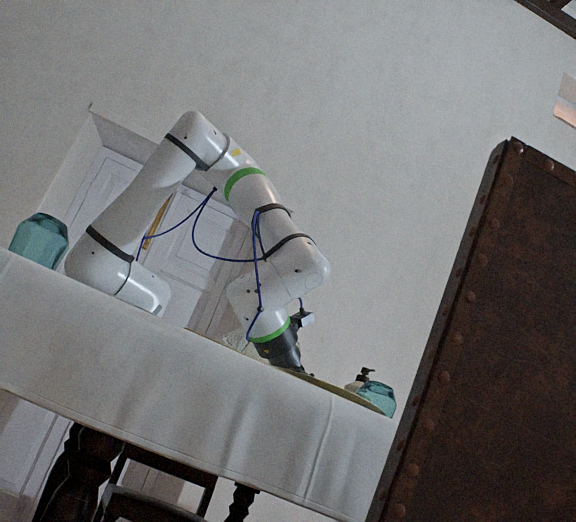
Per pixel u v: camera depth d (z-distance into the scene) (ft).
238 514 6.889
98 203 12.145
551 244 2.126
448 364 1.960
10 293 2.862
